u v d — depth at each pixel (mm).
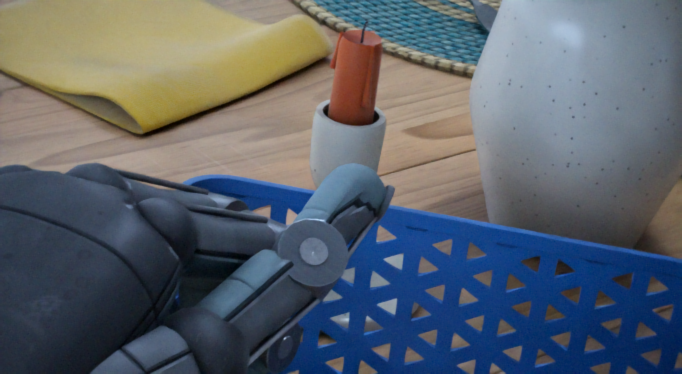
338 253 557
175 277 535
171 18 1273
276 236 582
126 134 1130
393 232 841
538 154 1016
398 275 848
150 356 523
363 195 568
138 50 1221
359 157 957
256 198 844
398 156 1151
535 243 833
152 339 527
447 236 838
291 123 1171
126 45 1228
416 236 840
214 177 839
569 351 850
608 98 998
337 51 952
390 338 860
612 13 993
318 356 868
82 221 531
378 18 1318
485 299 847
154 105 1140
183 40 1246
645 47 994
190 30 1260
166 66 1189
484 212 1102
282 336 600
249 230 572
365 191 568
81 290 517
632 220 1046
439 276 846
